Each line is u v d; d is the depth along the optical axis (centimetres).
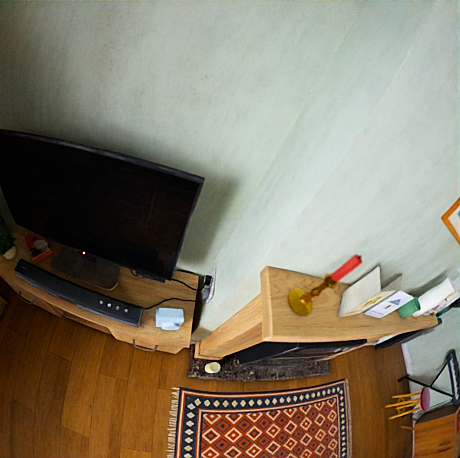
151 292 91.1
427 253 47.9
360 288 46.4
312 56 37.1
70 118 47.6
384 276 56.8
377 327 49.2
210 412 90.2
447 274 61.3
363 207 36.3
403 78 17.2
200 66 41.2
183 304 93.8
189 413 85.8
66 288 67.1
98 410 65.1
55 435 36.9
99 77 39.7
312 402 111.1
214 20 31.4
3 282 78.1
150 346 97.5
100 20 25.9
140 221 58.8
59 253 79.0
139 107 48.8
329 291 52.4
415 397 117.9
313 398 113.9
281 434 87.5
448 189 29.7
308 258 48.8
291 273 51.6
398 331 51.7
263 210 57.6
